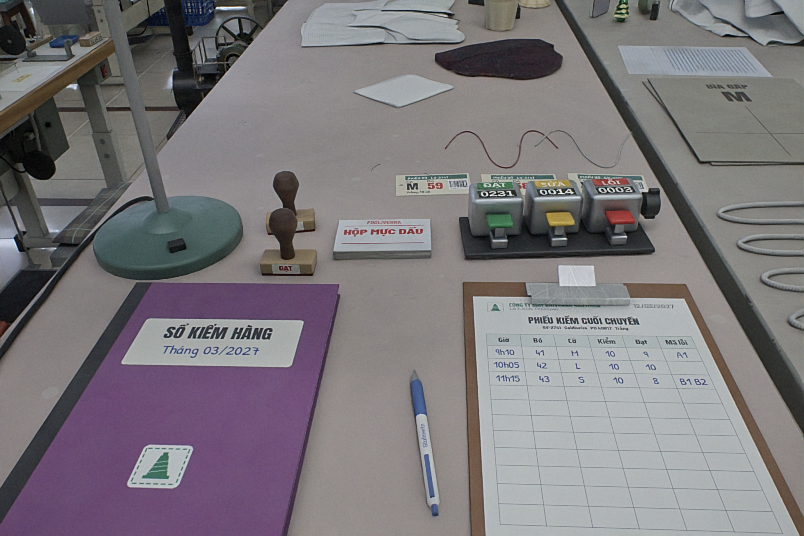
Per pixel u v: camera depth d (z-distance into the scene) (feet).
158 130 11.277
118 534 1.506
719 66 4.217
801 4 4.385
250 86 4.157
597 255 2.477
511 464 1.682
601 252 2.457
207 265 2.484
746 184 2.905
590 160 3.133
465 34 4.993
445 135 3.439
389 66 4.409
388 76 4.241
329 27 5.192
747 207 2.728
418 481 1.661
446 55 4.388
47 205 9.157
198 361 1.981
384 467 1.700
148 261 2.421
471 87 4.028
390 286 2.351
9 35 6.149
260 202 2.894
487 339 2.083
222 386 1.891
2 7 12.774
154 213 2.565
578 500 1.589
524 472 1.660
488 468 1.674
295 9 5.797
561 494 1.604
